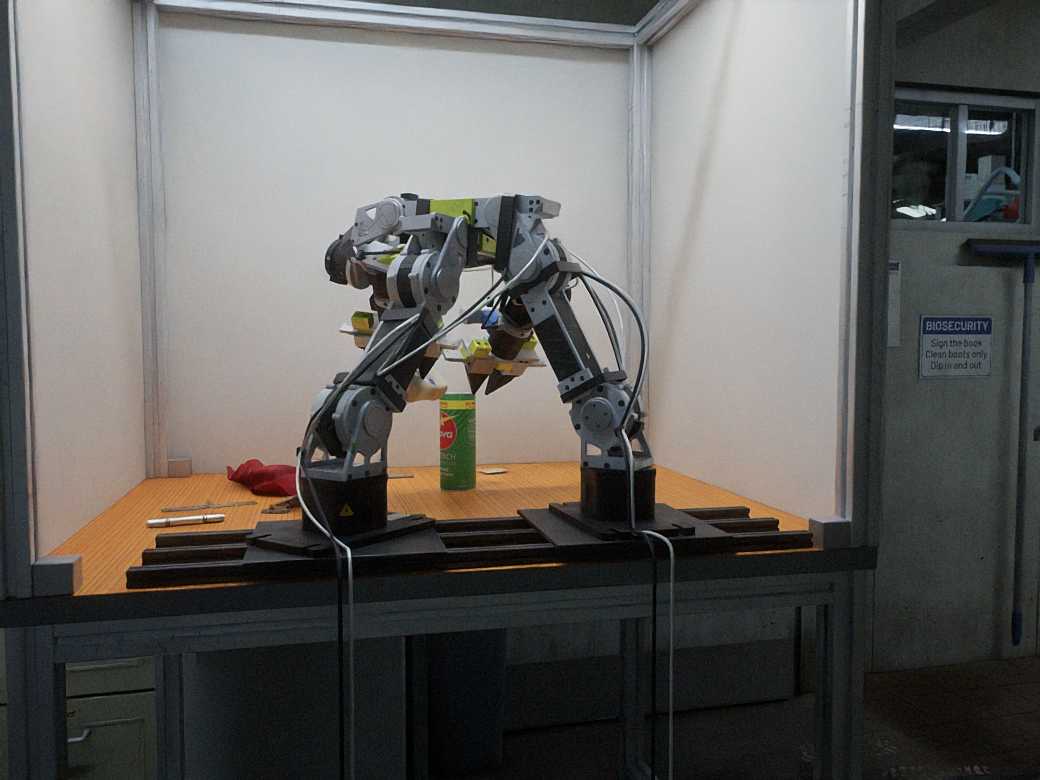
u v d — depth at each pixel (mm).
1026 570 3232
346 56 1792
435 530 1204
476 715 2348
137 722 1924
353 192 1811
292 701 2000
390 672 2054
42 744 942
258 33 1751
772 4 1395
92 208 1347
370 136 1812
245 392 1787
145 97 1683
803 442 1321
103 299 1404
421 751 2097
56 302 1157
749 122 1474
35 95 1088
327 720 2023
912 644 3124
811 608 2894
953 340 3085
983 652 3204
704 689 2757
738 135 1513
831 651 1159
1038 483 3222
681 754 2480
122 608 942
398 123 1823
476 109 1858
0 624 916
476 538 1126
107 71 1461
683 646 2730
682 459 1767
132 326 1615
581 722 2685
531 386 1922
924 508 3102
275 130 1769
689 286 1721
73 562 932
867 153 1109
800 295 1324
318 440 1090
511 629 2582
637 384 1122
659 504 1302
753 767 2406
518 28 1828
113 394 1461
